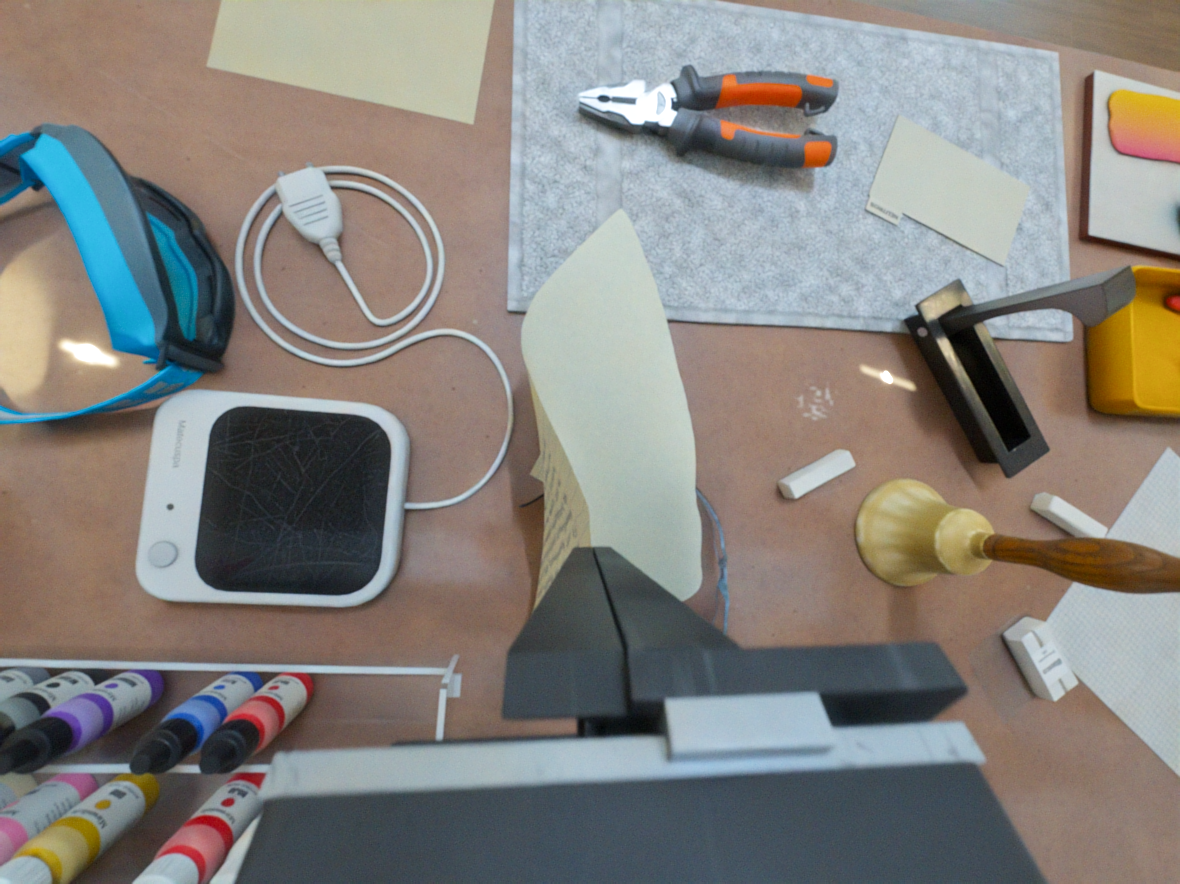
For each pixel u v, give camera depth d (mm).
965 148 368
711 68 344
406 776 60
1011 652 352
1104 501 370
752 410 337
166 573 266
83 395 283
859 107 358
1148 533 373
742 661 68
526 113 324
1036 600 358
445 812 57
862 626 338
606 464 294
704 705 63
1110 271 244
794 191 346
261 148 304
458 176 320
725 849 55
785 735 61
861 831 56
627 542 303
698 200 336
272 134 306
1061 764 352
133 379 287
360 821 56
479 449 311
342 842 54
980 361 340
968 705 345
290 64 309
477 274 317
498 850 54
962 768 62
